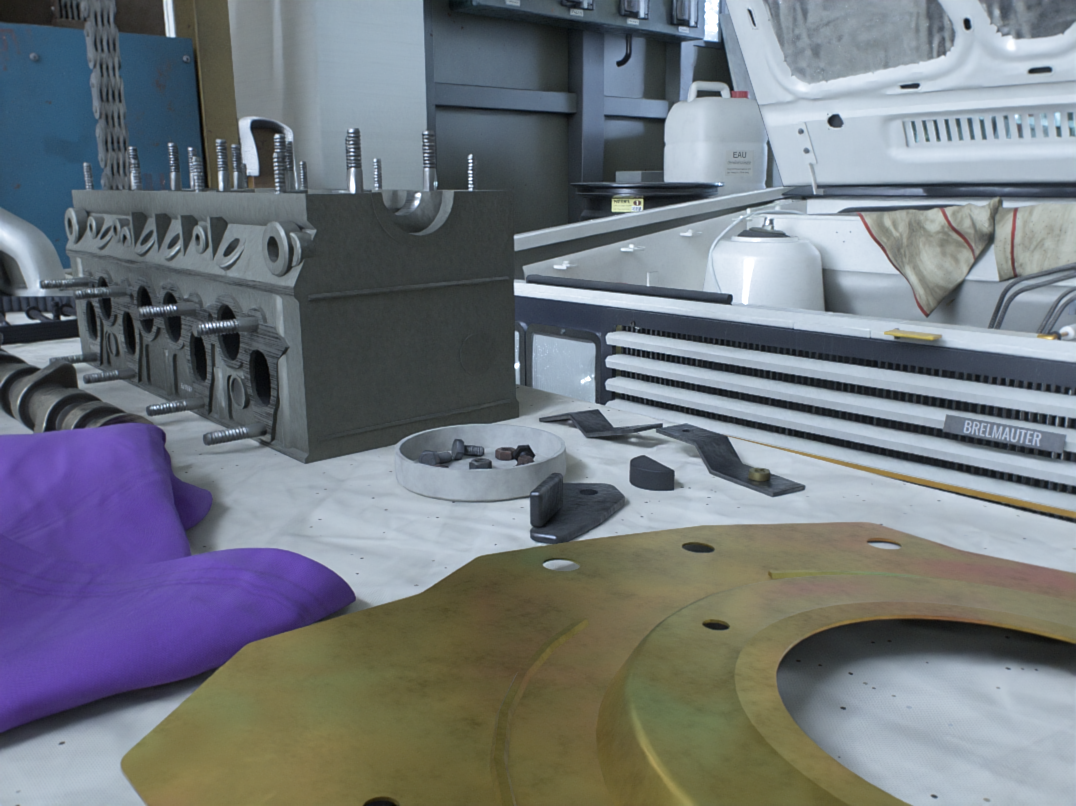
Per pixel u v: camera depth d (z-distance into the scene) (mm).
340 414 513
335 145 2223
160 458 411
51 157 1792
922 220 1774
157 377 672
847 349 1109
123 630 279
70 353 832
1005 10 1659
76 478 400
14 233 1130
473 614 297
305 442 505
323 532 407
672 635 259
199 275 572
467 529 409
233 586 305
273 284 499
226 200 550
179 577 314
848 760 246
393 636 279
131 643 273
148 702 275
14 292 1208
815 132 2049
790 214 2186
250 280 519
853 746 252
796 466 490
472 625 289
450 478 439
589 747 224
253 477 482
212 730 225
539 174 2931
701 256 1980
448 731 228
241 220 545
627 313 1343
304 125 2230
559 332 1454
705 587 327
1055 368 949
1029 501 975
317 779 207
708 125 2762
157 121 1898
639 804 195
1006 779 237
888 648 304
